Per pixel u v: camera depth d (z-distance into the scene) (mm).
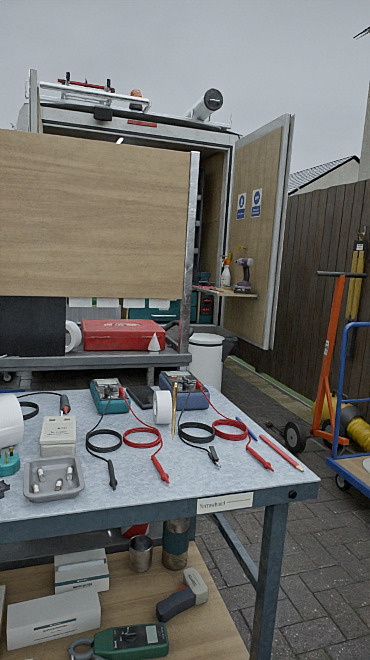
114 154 1221
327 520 1976
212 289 3252
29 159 1158
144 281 1321
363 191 2897
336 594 1536
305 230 3566
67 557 1203
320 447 2751
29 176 1166
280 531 843
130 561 1240
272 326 2974
